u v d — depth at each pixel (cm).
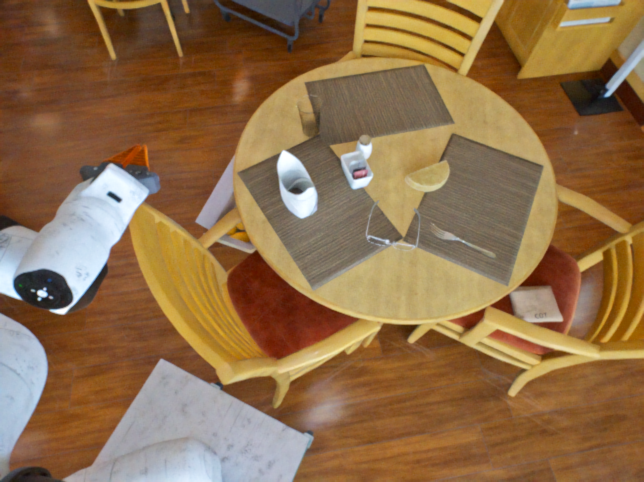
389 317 98.0
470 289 101.6
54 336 166.5
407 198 114.3
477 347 136.1
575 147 216.9
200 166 208.5
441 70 139.4
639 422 153.3
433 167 115.8
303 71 242.8
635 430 152.0
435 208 112.7
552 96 234.8
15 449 147.1
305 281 102.2
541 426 152.4
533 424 152.7
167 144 215.1
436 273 103.5
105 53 248.7
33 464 144.9
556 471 145.4
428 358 163.8
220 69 242.9
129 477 55.3
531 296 122.5
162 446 59.0
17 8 268.8
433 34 138.7
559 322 122.8
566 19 201.0
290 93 133.5
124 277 179.1
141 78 238.6
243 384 158.4
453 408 155.0
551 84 239.5
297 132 125.5
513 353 126.7
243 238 182.6
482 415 154.0
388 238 108.0
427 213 111.9
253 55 249.1
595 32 219.4
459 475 144.6
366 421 152.6
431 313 98.5
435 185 113.2
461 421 152.9
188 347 165.0
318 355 99.3
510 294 126.0
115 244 186.8
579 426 152.5
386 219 110.8
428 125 127.2
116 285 177.3
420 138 124.8
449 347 166.0
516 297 123.4
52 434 149.5
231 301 129.5
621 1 200.3
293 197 103.9
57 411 153.2
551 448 148.9
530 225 110.5
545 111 229.1
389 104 131.4
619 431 151.8
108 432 150.0
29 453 146.5
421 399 156.4
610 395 157.8
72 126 220.5
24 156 210.4
